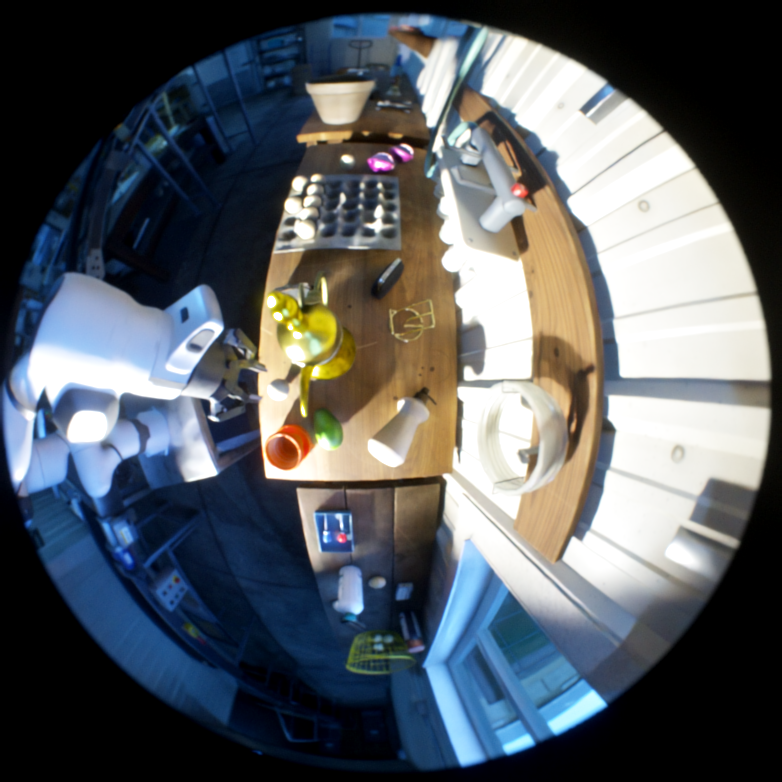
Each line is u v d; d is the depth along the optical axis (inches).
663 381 3.14
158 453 19.28
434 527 22.48
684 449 2.06
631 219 2.56
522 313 11.02
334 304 17.36
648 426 3.53
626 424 4.56
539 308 7.83
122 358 3.27
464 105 6.12
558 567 6.14
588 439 5.50
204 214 41.55
